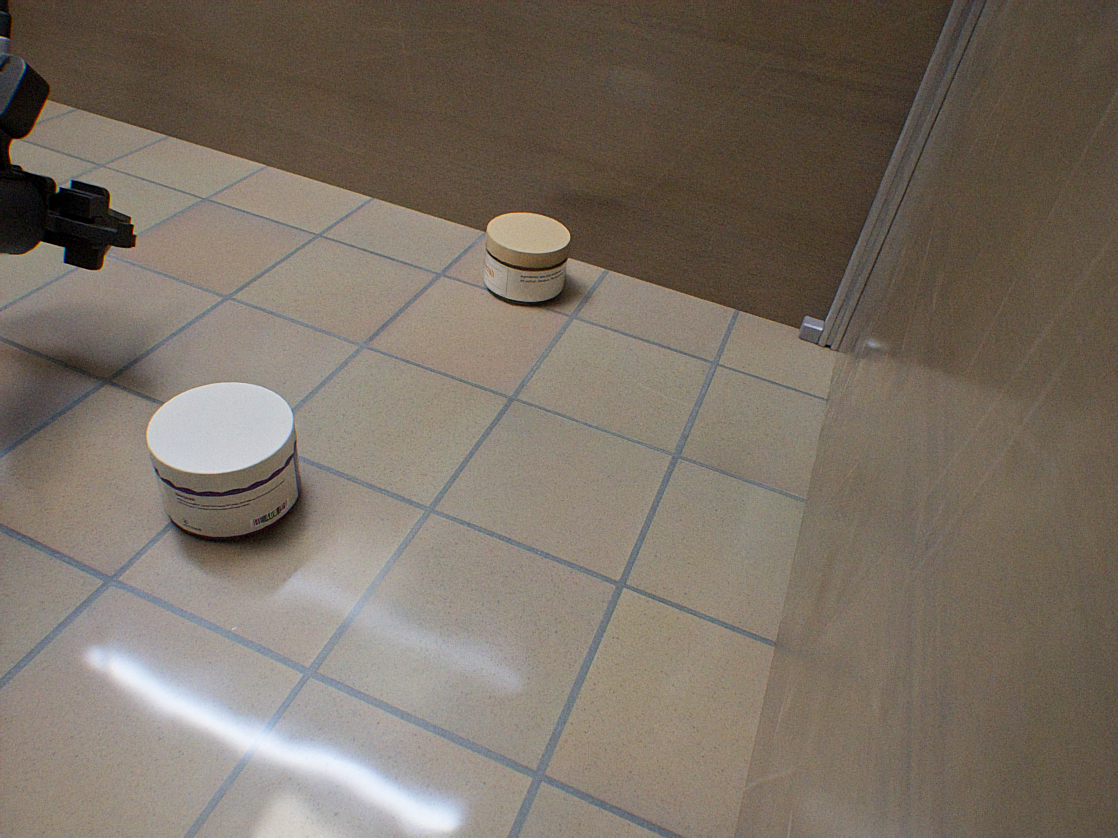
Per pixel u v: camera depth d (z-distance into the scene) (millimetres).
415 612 491
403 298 753
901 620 256
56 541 496
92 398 598
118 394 605
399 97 816
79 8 899
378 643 471
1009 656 169
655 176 764
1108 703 127
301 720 429
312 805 397
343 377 654
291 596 488
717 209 760
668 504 589
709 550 560
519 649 480
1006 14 462
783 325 802
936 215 466
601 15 697
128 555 495
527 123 781
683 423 663
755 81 682
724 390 706
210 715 425
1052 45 322
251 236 805
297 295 735
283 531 525
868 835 215
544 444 622
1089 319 190
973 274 324
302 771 409
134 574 486
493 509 564
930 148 600
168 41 880
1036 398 206
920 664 223
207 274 743
